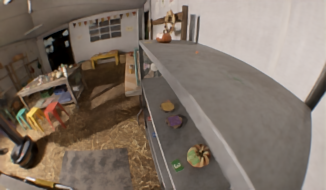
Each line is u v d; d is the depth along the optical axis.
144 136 1.482
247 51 0.379
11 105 1.239
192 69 0.207
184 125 0.490
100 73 3.382
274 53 0.230
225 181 0.252
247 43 0.363
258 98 0.130
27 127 1.159
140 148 1.319
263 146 0.062
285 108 0.104
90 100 2.127
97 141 1.335
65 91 2.048
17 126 1.056
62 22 2.398
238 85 0.162
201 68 0.217
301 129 0.059
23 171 0.485
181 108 0.588
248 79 0.194
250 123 0.089
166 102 0.613
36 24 1.524
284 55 0.190
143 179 0.972
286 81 0.205
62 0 1.359
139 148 1.318
